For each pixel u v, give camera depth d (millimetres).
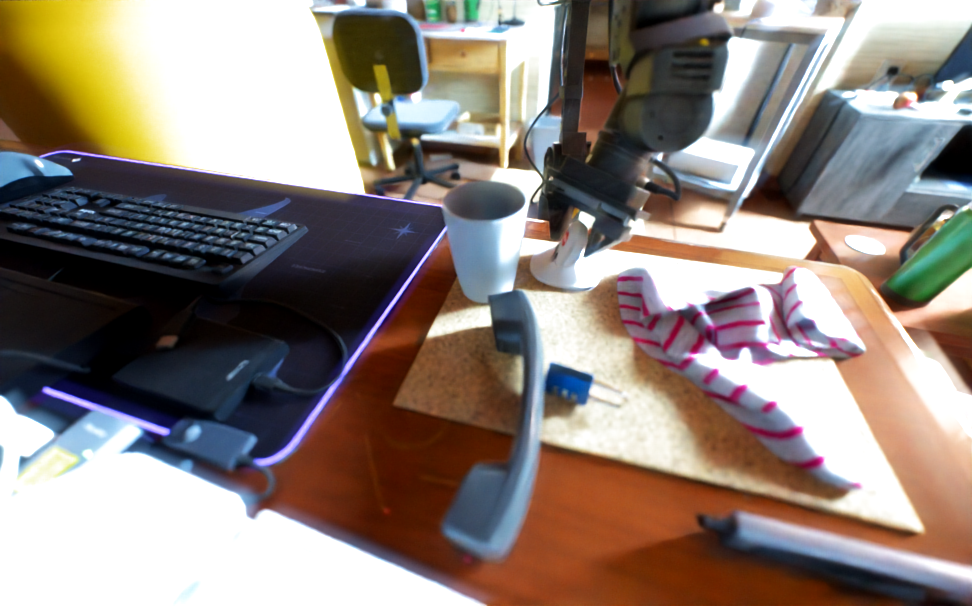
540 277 405
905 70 1677
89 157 681
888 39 1627
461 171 2385
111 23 816
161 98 914
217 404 281
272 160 1144
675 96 268
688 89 259
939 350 843
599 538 230
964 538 229
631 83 294
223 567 179
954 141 1785
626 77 303
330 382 305
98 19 805
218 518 175
